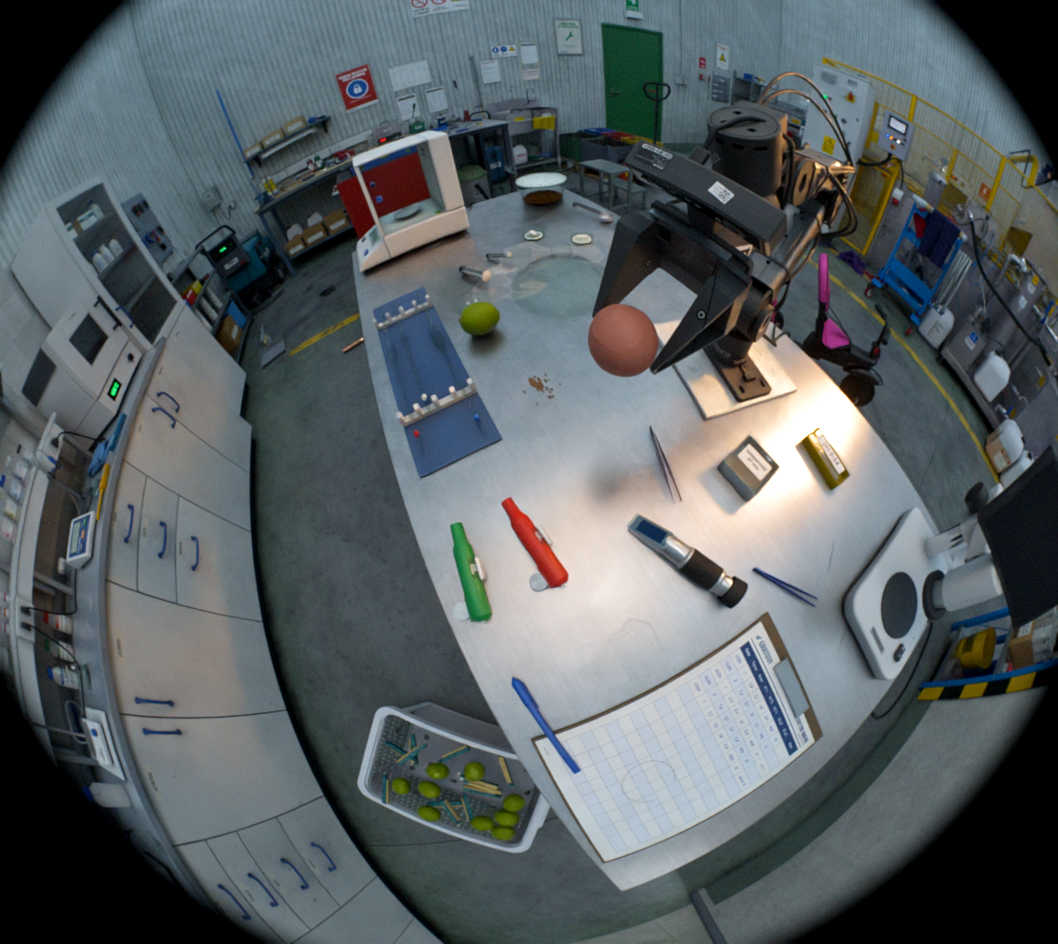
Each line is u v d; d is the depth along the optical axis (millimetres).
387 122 2454
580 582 360
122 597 376
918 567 234
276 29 946
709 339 259
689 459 425
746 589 294
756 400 450
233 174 1951
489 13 1730
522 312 621
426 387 540
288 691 888
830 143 1506
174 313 1142
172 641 486
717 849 367
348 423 1617
